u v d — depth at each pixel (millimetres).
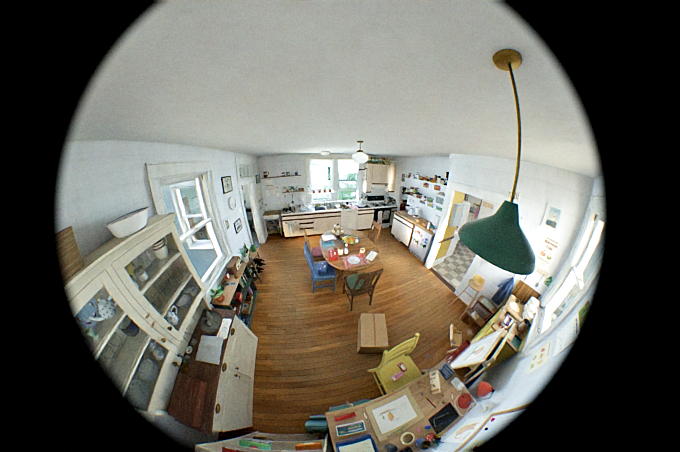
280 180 4271
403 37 170
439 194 2693
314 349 1358
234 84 379
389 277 2691
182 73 165
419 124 951
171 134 569
